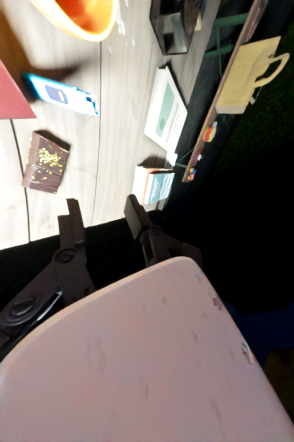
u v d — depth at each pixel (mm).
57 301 1363
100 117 349
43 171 283
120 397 52
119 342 58
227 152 5183
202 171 4291
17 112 215
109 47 320
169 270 84
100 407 50
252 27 1485
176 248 110
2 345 63
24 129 262
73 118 306
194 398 57
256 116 4704
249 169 4928
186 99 615
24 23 238
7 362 53
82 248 88
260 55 1385
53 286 74
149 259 115
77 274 74
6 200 281
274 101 4498
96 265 1826
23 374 52
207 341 68
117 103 368
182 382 58
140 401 53
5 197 279
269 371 1618
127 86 375
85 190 390
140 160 526
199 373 61
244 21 1409
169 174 599
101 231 1597
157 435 51
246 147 4896
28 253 1086
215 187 5569
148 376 56
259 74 1525
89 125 334
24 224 318
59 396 50
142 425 51
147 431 51
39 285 73
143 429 51
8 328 66
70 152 323
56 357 54
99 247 1703
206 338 69
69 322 59
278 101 4468
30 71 250
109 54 323
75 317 60
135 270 3197
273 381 1601
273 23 3297
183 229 6251
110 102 354
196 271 90
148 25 374
